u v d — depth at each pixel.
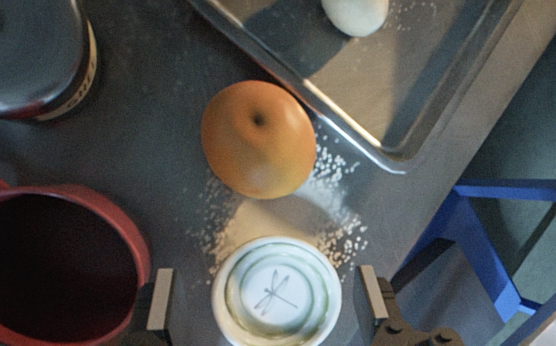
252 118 0.263
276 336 0.362
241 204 0.331
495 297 1.353
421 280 1.108
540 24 0.391
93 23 0.265
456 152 0.394
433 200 0.399
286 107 0.270
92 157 0.285
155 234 0.314
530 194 0.931
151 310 0.156
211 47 0.294
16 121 0.246
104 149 0.287
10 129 0.264
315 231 0.361
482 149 1.345
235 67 0.304
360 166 0.362
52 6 0.203
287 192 0.300
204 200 0.321
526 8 0.381
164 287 0.165
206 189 0.318
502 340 1.618
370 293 0.183
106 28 0.269
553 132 1.437
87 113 0.277
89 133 0.281
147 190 0.304
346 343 0.405
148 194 0.305
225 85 0.304
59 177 0.281
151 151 0.298
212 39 0.293
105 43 0.271
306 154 0.286
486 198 1.404
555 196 0.870
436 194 0.399
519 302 1.401
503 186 0.994
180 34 0.285
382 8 0.303
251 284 0.343
